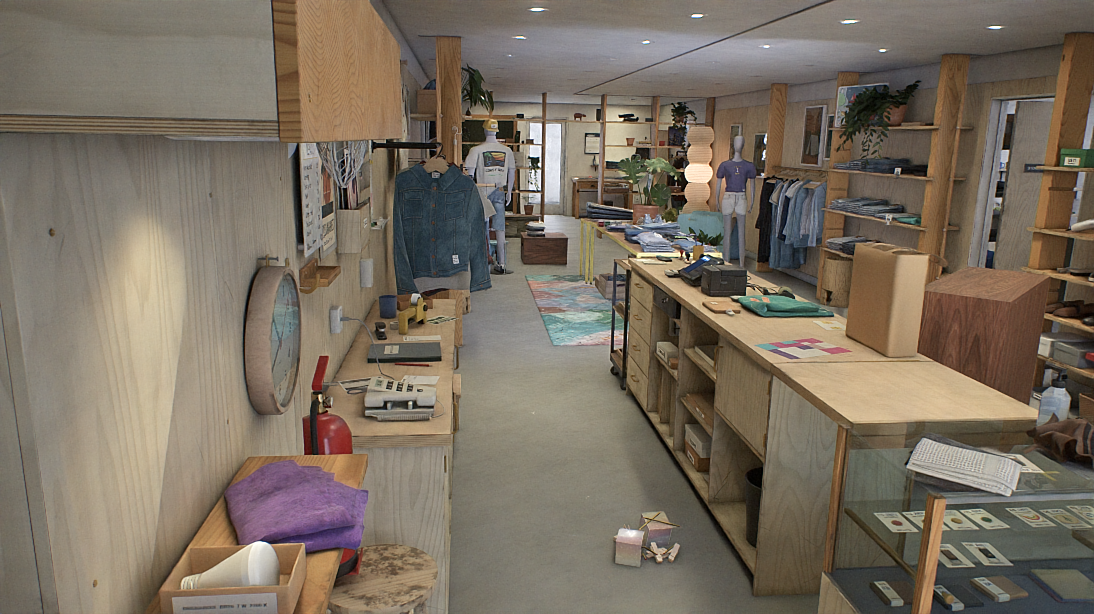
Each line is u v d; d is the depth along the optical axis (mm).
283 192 1437
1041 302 4091
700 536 3375
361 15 900
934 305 3650
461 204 4098
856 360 2765
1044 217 5215
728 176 10008
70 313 655
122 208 756
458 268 4159
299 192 2052
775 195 9289
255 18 546
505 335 6725
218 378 1050
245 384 1180
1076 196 10211
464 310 7474
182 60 547
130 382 772
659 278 4324
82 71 542
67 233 650
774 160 9944
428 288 4480
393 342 3031
